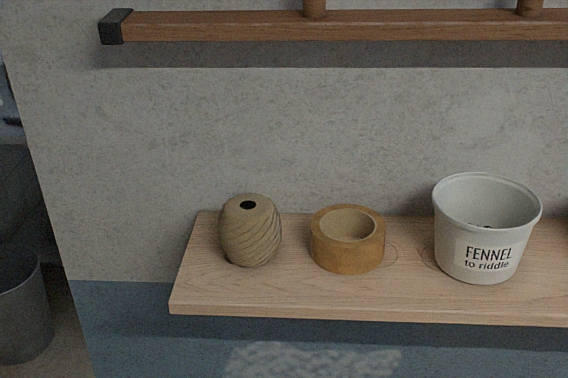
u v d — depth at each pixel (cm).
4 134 241.3
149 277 108.2
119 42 76.2
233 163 93.9
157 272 107.4
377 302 79.3
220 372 120.6
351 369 117.1
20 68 87.9
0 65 284.5
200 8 81.1
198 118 90.1
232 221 82.1
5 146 265.4
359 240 82.7
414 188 93.8
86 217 101.9
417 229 92.5
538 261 85.3
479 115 86.4
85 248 105.6
